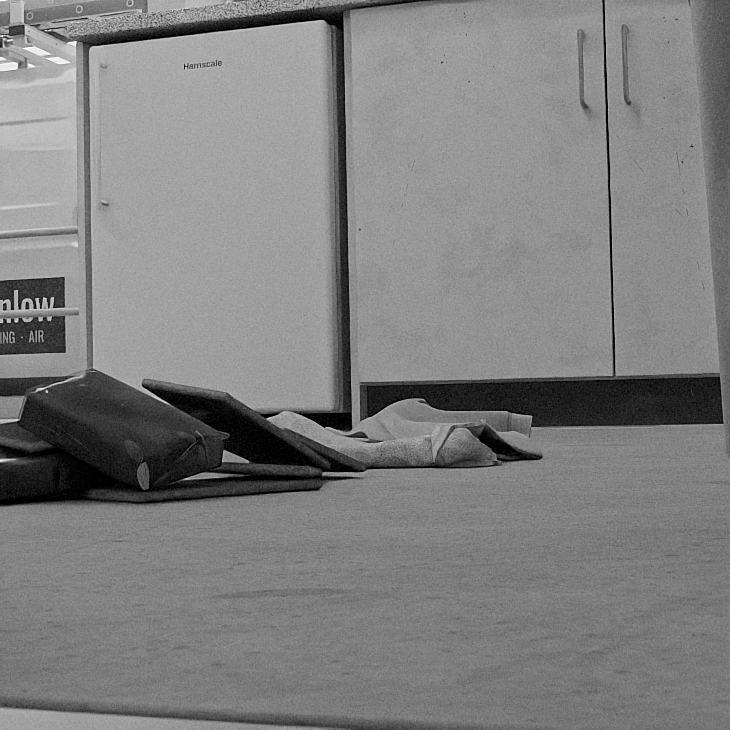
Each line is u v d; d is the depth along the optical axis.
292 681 0.298
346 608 0.401
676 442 1.675
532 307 2.641
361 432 1.254
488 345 2.666
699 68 1.214
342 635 0.355
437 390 2.768
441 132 2.703
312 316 2.769
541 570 0.478
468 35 2.690
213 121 2.845
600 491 0.861
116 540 0.616
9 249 7.217
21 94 7.408
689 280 2.549
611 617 0.374
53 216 7.149
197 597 0.430
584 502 0.776
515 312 2.651
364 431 1.243
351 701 0.277
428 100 2.713
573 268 2.617
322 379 2.760
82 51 2.979
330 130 2.788
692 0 1.216
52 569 0.511
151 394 2.878
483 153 2.676
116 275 2.908
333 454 1.047
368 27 2.754
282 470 0.925
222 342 2.829
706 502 0.755
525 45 2.654
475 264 2.677
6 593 0.447
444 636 0.350
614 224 2.595
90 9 7.221
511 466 1.194
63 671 0.314
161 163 2.881
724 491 0.834
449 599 0.415
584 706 0.267
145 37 2.961
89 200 2.990
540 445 1.681
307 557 0.534
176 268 2.865
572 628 0.358
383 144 2.740
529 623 0.367
